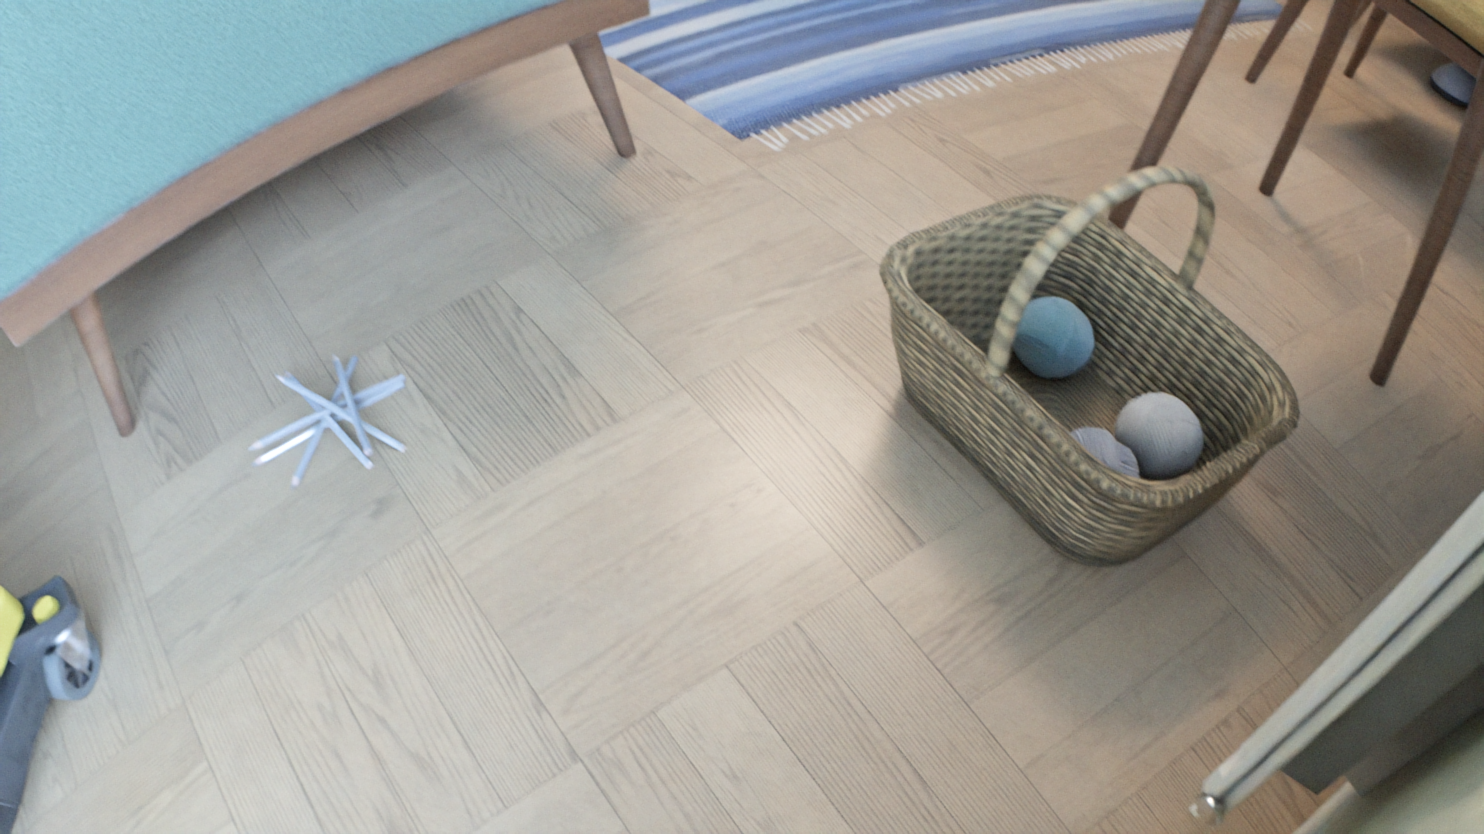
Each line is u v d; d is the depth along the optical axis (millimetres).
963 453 851
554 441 874
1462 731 483
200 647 818
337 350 929
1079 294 857
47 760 788
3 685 714
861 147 1023
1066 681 792
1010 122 1050
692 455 865
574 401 889
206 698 802
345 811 766
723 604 816
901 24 1136
